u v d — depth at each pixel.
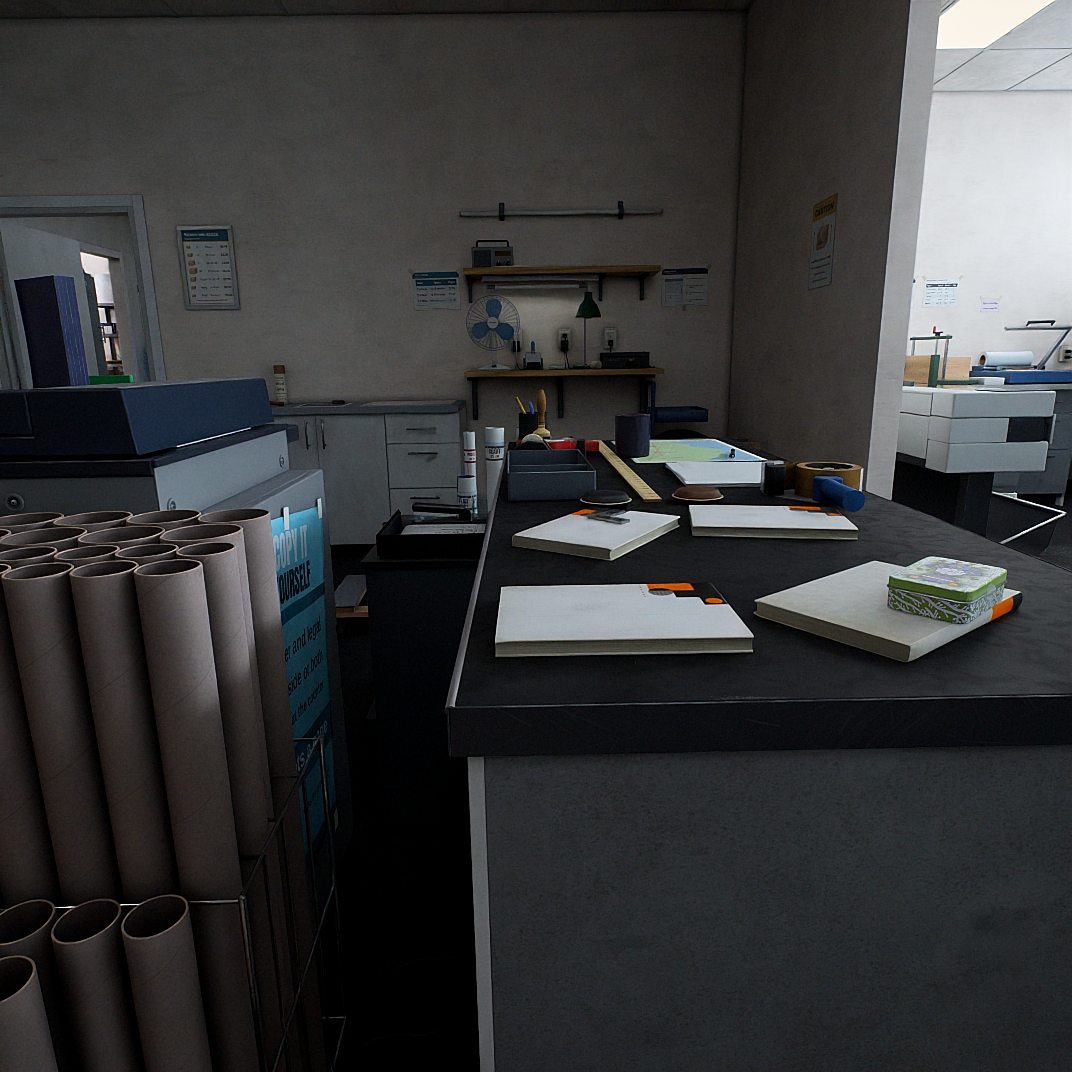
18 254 4.569
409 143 4.228
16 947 0.627
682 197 4.313
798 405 3.416
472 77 4.152
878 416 2.685
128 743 0.655
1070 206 5.614
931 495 3.303
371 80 4.150
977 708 0.515
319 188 4.278
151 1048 0.655
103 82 4.136
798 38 3.337
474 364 4.522
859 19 2.734
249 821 0.752
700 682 0.544
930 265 5.702
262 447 1.363
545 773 0.537
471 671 0.570
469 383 4.549
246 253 4.357
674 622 0.626
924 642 0.580
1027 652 0.589
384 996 1.357
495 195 4.298
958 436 2.736
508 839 0.549
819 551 0.900
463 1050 1.249
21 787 0.665
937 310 5.781
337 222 4.323
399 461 4.188
